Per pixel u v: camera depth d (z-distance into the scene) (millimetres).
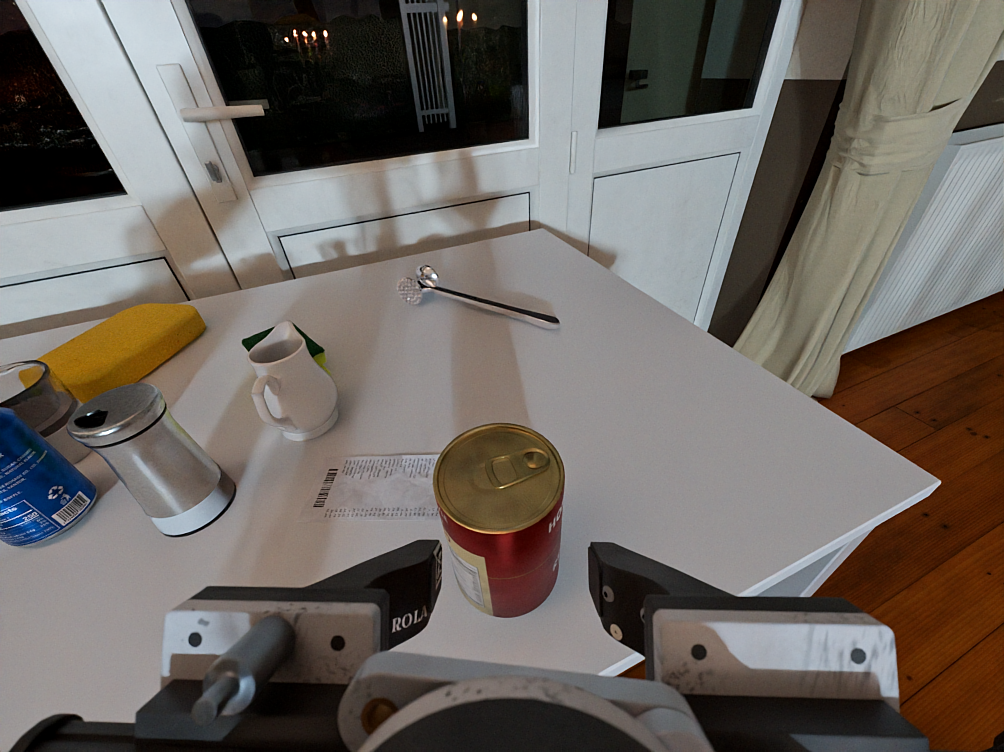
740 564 298
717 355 498
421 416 443
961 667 813
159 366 552
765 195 1236
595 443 398
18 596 311
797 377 1286
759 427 402
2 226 655
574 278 691
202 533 345
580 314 595
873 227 988
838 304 1114
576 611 279
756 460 370
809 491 342
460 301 650
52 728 73
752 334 1340
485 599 266
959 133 1198
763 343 1318
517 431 274
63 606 303
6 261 679
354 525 342
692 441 393
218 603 83
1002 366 1514
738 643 75
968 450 1225
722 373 470
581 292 650
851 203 993
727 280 1445
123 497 380
